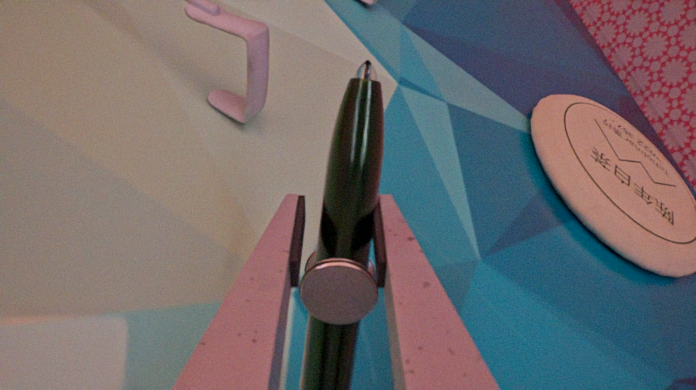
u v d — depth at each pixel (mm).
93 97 225
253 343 95
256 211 231
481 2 520
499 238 306
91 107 222
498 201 328
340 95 313
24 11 235
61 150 203
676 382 306
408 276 114
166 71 255
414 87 360
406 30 405
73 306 172
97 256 186
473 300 265
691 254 369
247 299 106
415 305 105
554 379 259
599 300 318
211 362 90
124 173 211
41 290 170
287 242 125
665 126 535
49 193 191
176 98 248
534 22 562
